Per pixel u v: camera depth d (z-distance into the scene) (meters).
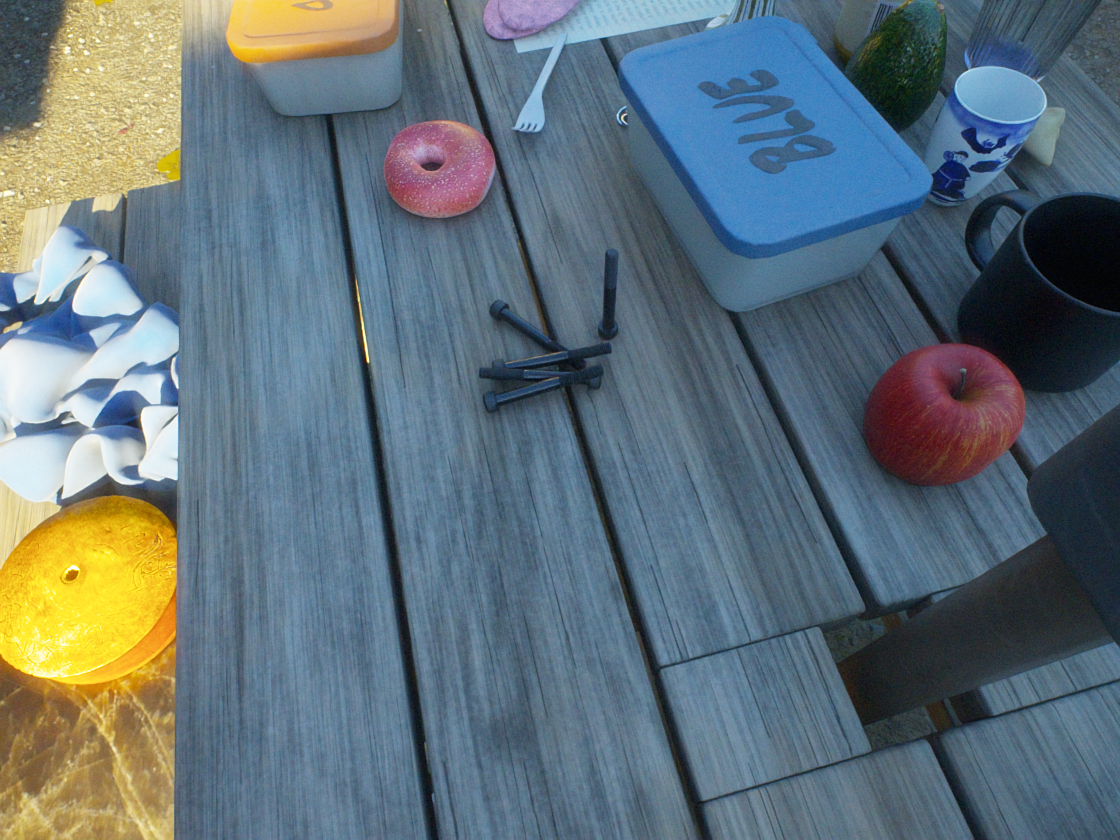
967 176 0.483
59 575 0.667
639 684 0.367
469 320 0.484
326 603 0.392
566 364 0.465
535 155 0.561
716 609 0.384
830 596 0.386
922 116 0.570
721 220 0.415
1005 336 0.416
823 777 0.344
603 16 0.647
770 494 0.416
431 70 0.617
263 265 0.513
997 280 0.411
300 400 0.457
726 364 0.461
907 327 0.471
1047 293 0.379
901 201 0.418
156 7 1.984
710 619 0.382
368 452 0.438
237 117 0.593
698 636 0.378
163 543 0.697
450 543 0.407
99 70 1.852
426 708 0.364
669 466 0.427
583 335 0.475
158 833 0.621
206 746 0.358
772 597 0.387
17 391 0.738
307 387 0.461
